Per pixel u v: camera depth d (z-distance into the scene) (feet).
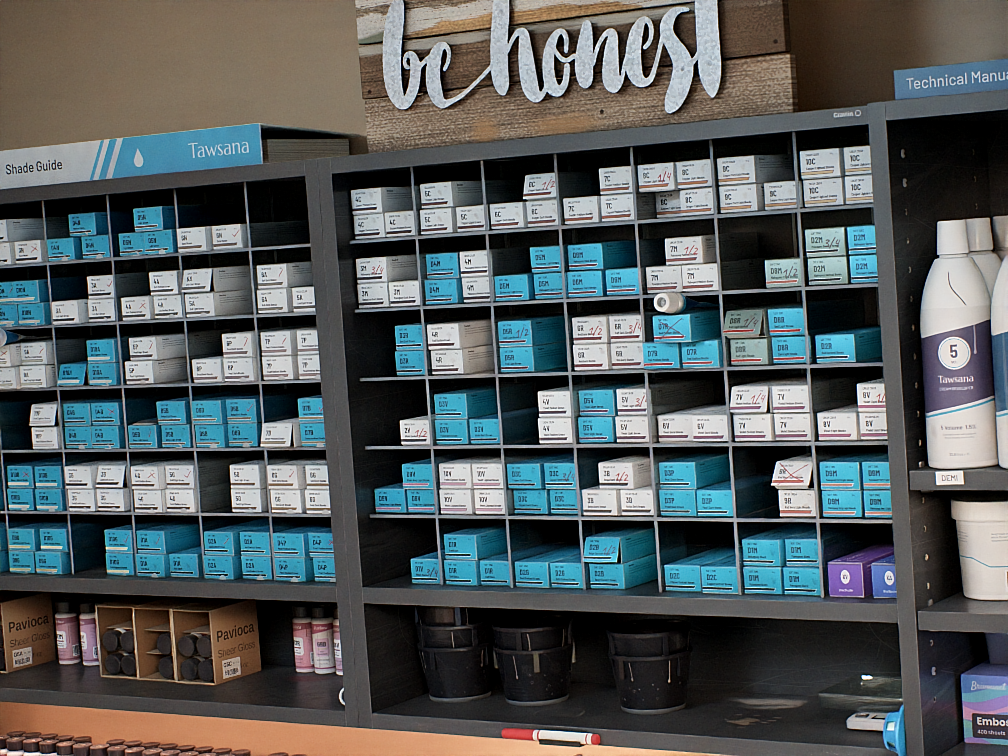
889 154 8.130
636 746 9.117
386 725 9.788
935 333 8.131
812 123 8.463
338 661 10.740
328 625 10.798
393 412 10.020
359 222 9.782
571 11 9.039
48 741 11.642
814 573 8.751
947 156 8.585
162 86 11.219
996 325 8.010
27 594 11.630
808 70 9.345
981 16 8.926
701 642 9.817
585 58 8.984
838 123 8.407
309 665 10.869
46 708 12.030
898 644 9.319
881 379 8.713
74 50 11.511
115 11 11.340
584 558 9.267
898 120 8.182
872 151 8.150
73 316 10.655
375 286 9.754
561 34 9.077
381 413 9.945
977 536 8.321
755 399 8.805
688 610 8.933
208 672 10.753
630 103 8.937
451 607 9.852
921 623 8.224
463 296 9.543
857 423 8.605
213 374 10.236
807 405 8.703
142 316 10.458
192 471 10.389
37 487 10.906
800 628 9.554
